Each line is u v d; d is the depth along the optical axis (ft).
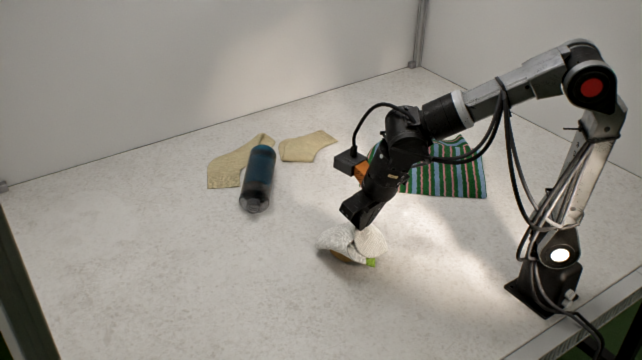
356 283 3.344
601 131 2.605
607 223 3.805
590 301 3.253
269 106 5.079
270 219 3.820
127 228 3.737
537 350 2.973
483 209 3.920
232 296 3.256
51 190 4.072
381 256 3.533
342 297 3.254
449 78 5.557
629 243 3.643
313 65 5.135
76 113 4.129
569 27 4.332
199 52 4.443
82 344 2.977
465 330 3.065
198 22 4.318
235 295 3.262
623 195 4.060
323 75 5.256
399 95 5.306
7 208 3.901
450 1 5.233
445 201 3.991
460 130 2.705
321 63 5.175
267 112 5.026
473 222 3.806
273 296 3.257
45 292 3.273
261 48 4.742
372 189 3.024
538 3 4.486
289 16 4.744
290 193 4.058
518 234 3.709
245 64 4.729
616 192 4.088
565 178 2.843
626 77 4.088
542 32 4.540
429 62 5.718
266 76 4.906
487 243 3.636
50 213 3.859
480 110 2.635
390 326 3.085
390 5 5.303
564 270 3.031
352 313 3.158
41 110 3.979
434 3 5.406
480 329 3.071
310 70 5.143
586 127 2.668
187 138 4.661
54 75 3.915
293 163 4.371
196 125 4.748
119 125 4.361
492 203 3.976
